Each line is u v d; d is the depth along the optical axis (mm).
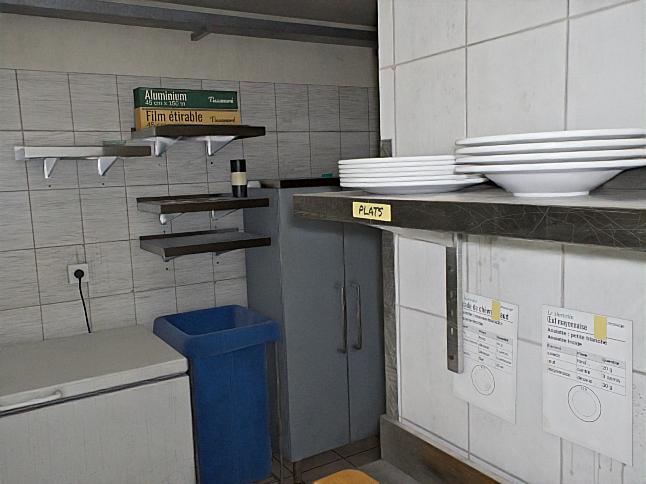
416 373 1250
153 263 2858
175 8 2808
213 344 2501
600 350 879
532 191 707
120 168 2740
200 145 2928
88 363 2243
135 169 2776
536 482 1008
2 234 2517
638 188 781
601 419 890
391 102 1232
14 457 1982
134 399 2171
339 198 925
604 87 836
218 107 2819
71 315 2687
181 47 2838
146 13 2539
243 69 3011
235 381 2624
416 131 1175
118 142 2401
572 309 914
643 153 644
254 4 2856
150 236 2811
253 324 2817
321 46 3233
